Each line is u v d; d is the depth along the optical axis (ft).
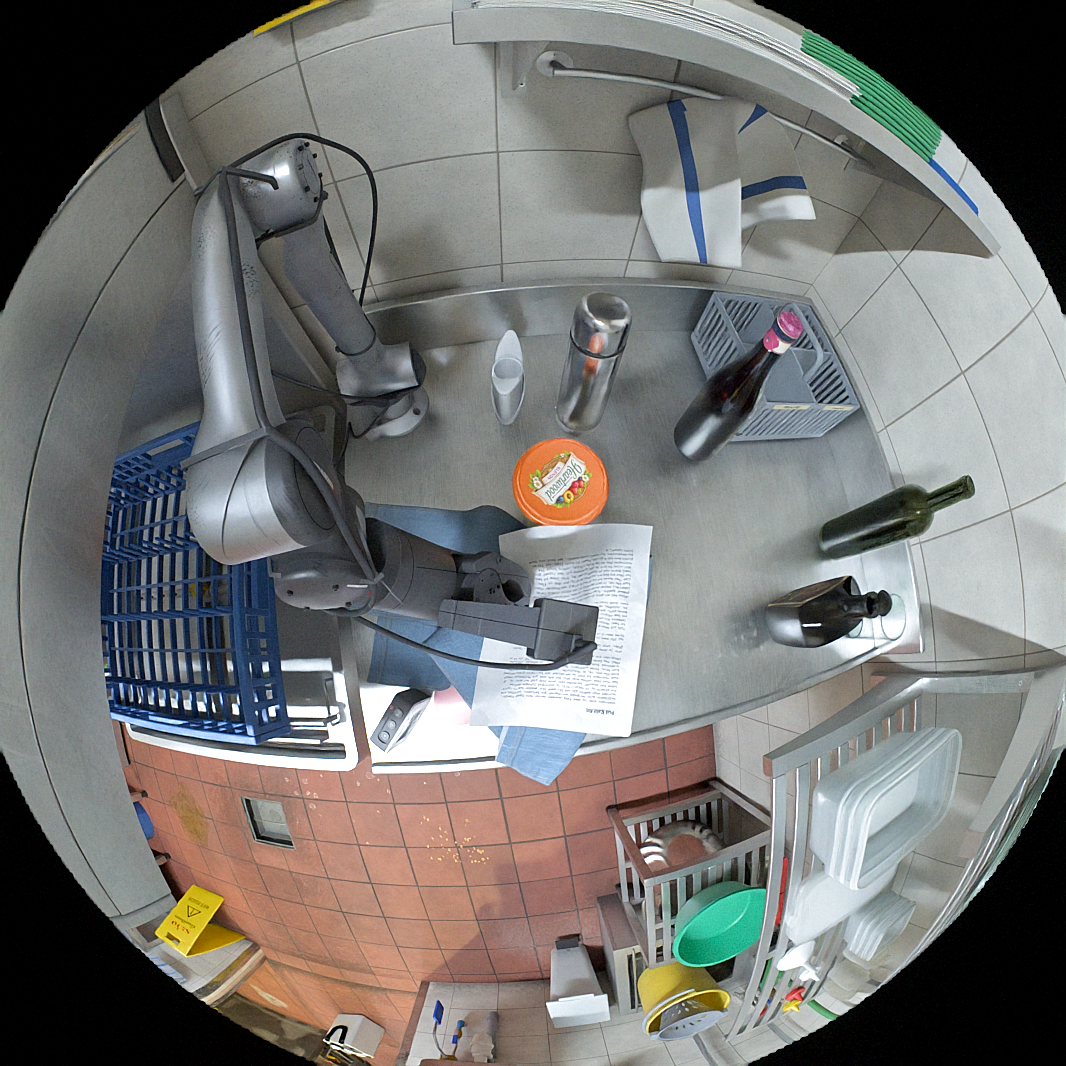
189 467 0.500
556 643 0.881
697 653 1.775
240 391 0.501
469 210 1.375
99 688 0.461
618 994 2.317
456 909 3.598
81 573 0.476
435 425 2.007
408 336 1.978
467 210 1.373
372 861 3.732
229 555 0.554
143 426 1.771
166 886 0.358
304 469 0.551
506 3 0.245
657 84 0.662
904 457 1.505
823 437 2.082
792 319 1.048
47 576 0.363
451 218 1.402
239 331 0.478
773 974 0.911
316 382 2.020
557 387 2.076
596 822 3.986
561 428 2.018
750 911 2.143
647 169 1.086
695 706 1.714
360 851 3.759
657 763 4.176
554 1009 2.170
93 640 0.481
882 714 1.319
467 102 0.840
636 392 2.085
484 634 0.956
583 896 3.699
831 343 1.818
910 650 1.476
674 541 1.898
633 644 1.683
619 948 2.574
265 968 2.727
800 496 1.979
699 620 1.812
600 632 1.728
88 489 0.513
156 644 2.018
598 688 1.645
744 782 3.429
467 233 1.504
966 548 1.128
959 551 1.176
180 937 1.600
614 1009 2.361
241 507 0.509
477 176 1.202
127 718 1.248
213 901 2.968
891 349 1.406
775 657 1.770
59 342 0.333
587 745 1.638
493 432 2.004
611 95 0.837
